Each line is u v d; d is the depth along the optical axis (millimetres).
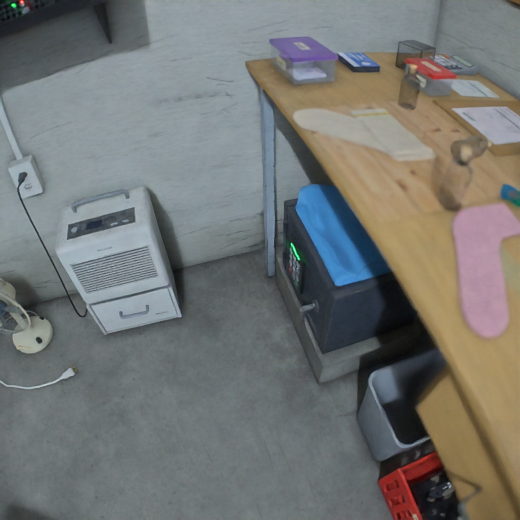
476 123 708
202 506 958
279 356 1310
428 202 535
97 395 1199
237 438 1113
